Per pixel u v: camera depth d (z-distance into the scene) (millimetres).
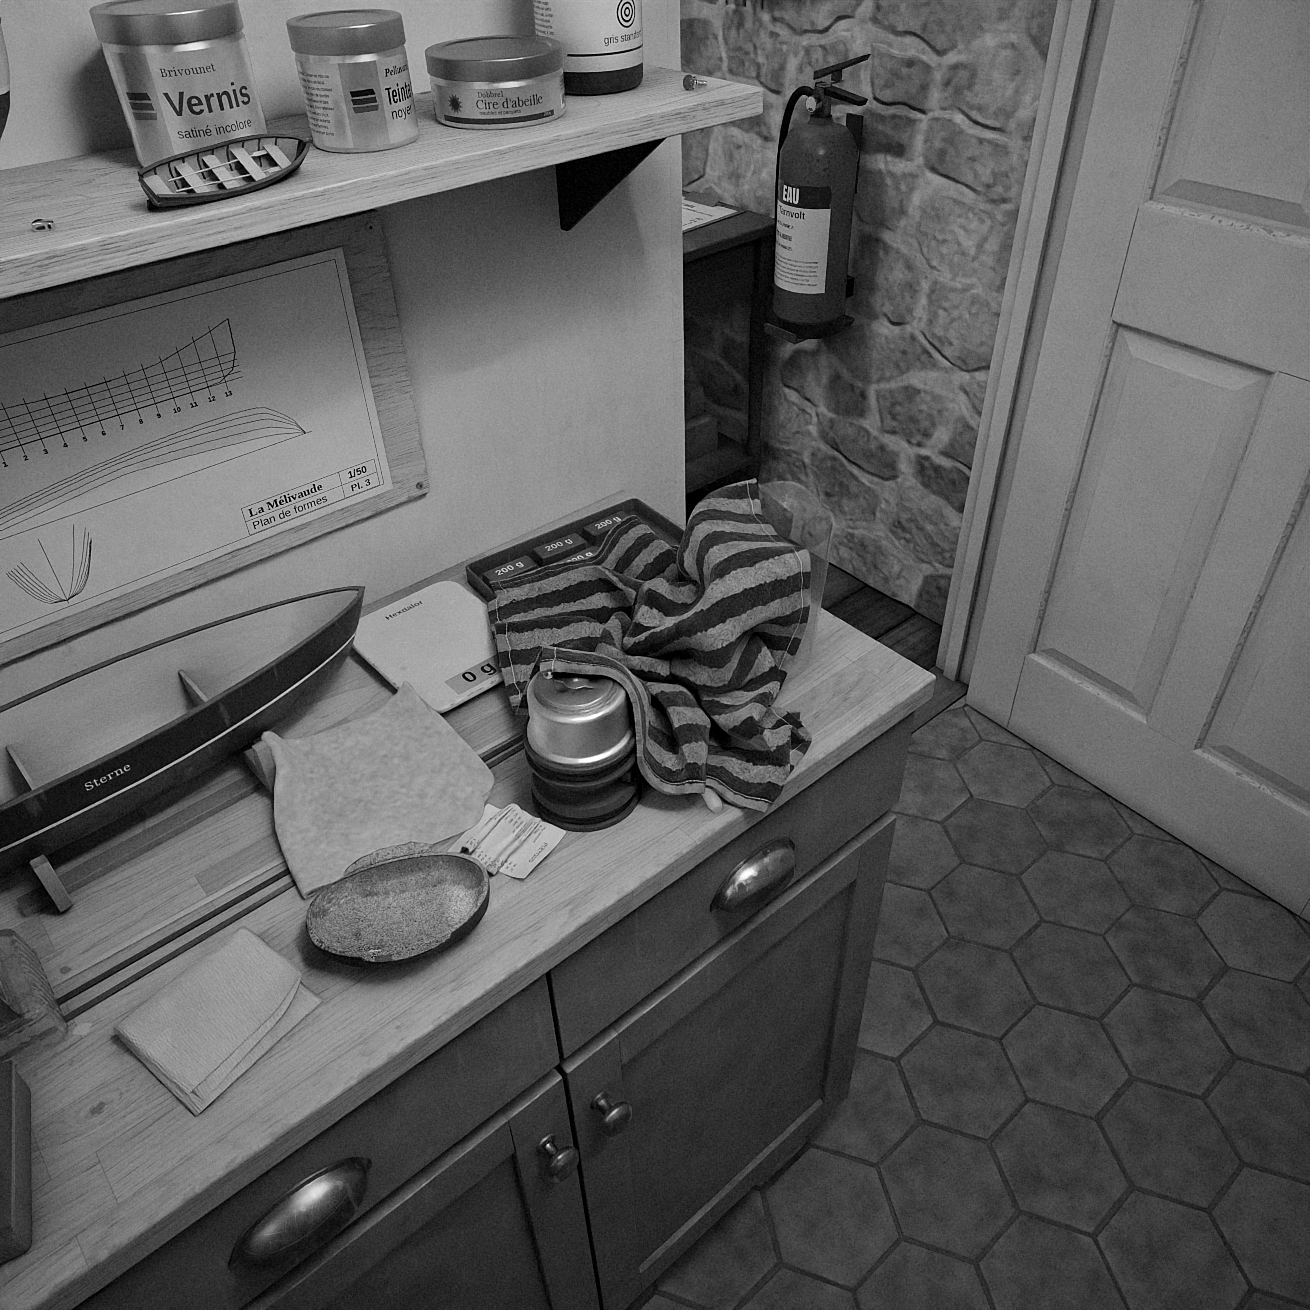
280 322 864
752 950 1002
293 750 878
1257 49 1283
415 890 775
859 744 920
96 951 749
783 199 1988
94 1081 672
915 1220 1394
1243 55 1298
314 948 746
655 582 931
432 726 901
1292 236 1339
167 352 816
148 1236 606
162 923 765
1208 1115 1495
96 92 716
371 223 875
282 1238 682
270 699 842
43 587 838
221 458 885
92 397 796
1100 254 1544
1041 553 1857
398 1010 706
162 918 770
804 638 1007
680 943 896
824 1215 1402
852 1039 1335
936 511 2259
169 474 862
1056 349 1666
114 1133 645
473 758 880
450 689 935
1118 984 1661
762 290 2305
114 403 808
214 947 727
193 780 879
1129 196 1476
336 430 944
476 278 976
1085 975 1676
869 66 1921
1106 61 1425
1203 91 1350
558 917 762
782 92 2098
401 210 898
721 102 818
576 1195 1000
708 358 2625
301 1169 690
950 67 1799
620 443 1199
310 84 689
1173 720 1782
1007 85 1735
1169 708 1779
